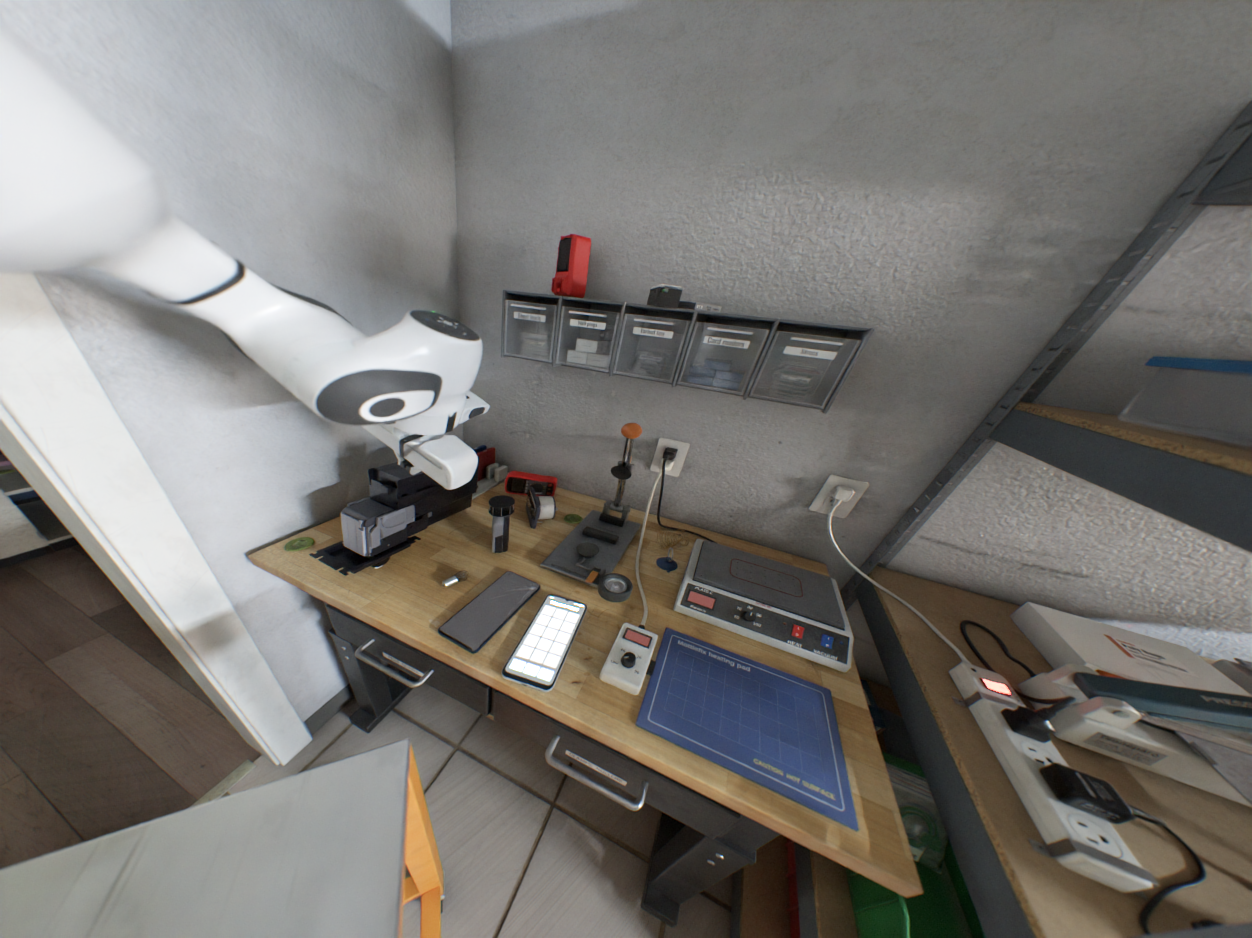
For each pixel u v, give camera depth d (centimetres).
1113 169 43.8
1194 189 40.4
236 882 27.1
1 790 79.5
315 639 85.4
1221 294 44.8
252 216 49.3
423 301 78.3
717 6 50.2
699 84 54.3
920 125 48.0
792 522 79.7
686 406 77.2
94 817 77.3
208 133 43.2
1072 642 54.9
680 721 44.3
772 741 43.4
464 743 98.1
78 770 84.1
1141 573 60.2
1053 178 45.8
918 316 56.6
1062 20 40.7
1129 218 44.9
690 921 73.1
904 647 56.3
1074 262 48.2
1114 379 51.5
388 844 29.8
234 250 48.9
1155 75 40.1
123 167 13.6
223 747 91.2
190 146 42.4
